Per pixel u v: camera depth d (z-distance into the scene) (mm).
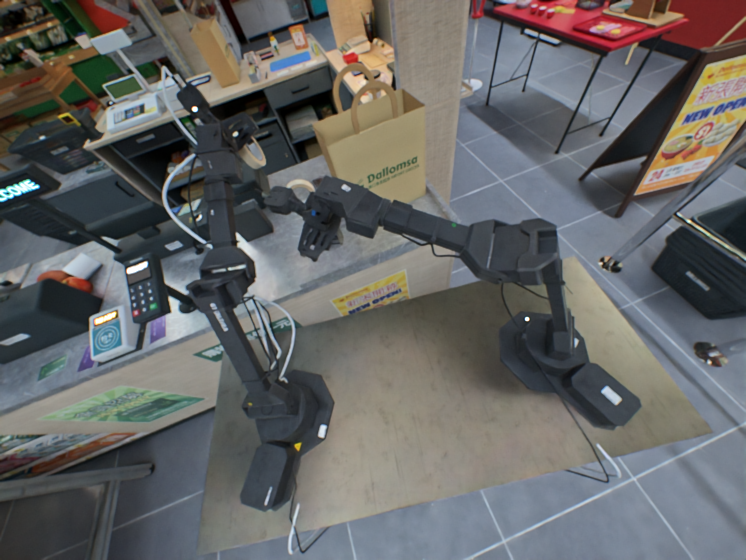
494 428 580
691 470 1031
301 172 1108
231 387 732
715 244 1051
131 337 758
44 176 658
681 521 964
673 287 1408
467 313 732
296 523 549
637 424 542
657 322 1338
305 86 1843
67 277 946
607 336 641
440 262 961
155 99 1745
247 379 511
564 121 2337
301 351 755
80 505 1330
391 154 722
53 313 748
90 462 1340
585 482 1066
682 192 1081
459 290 774
